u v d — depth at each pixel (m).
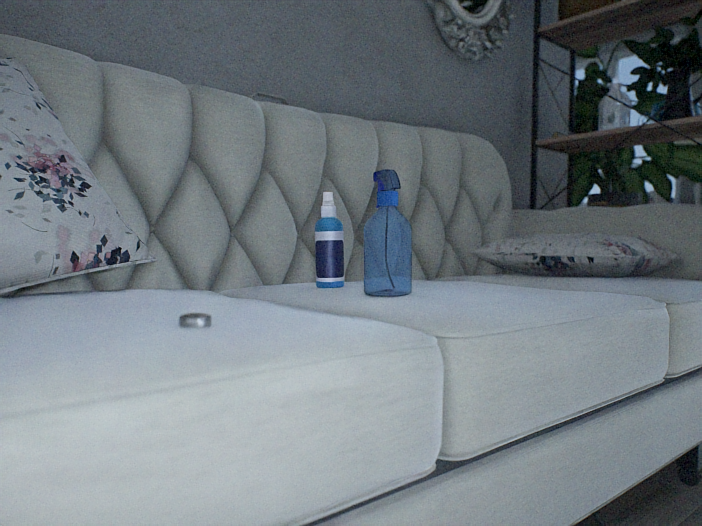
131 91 1.046
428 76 1.903
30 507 0.319
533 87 2.173
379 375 0.499
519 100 2.264
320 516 0.473
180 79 1.331
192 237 1.099
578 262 1.322
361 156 1.411
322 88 1.609
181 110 1.110
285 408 0.433
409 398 0.527
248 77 1.451
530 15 2.296
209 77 1.380
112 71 1.049
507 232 1.804
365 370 0.491
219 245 1.137
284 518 0.446
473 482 0.630
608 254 1.261
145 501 0.362
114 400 0.357
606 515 1.062
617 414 0.874
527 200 2.326
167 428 0.370
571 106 2.357
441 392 0.569
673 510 1.085
